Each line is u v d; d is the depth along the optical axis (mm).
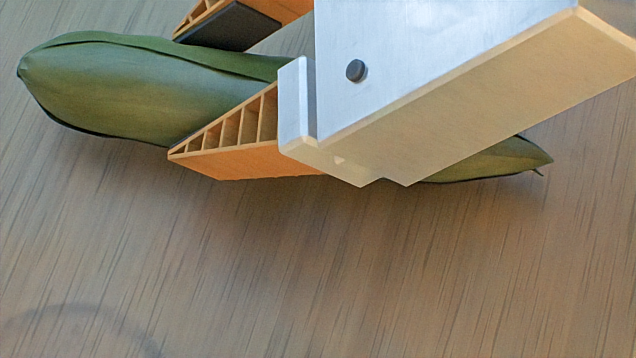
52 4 496
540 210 447
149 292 438
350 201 452
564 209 447
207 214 451
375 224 447
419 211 449
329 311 432
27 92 478
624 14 326
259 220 449
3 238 449
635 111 465
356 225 447
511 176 454
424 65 342
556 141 460
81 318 434
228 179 440
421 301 433
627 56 327
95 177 460
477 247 441
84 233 449
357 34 366
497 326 428
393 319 430
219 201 453
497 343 425
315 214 450
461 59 332
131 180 459
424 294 434
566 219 445
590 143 459
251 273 440
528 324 428
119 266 443
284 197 453
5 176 461
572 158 457
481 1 333
